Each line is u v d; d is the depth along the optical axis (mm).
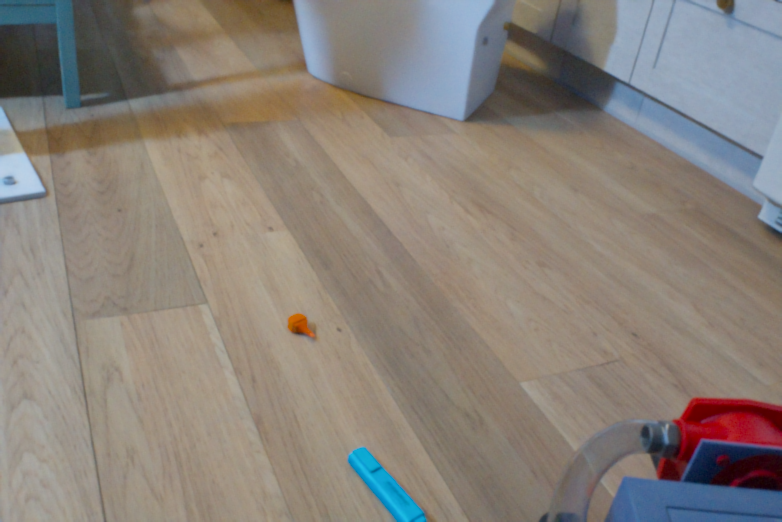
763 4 1477
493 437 902
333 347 1011
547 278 1239
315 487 803
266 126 1643
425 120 1804
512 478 850
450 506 804
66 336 962
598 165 1694
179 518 747
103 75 1786
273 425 873
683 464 696
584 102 2079
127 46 1996
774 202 1467
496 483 840
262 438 854
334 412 904
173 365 940
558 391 992
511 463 869
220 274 1127
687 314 1198
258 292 1099
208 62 1964
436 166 1576
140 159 1425
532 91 2105
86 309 1014
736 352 1123
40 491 752
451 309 1125
